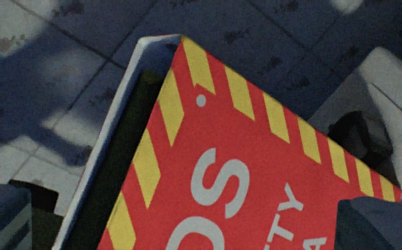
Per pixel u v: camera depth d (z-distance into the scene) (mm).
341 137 696
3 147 769
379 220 107
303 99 906
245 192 481
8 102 738
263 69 849
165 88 426
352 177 569
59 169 818
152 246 426
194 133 445
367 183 585
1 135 759
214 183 460
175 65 431
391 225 104
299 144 519
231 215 473
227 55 815
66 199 850
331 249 555
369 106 699
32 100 748
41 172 810
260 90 486
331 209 552
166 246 434
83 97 771
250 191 484
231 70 465
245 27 801
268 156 495
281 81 874
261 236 495
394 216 110
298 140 517
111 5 718
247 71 841
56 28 711
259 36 817
